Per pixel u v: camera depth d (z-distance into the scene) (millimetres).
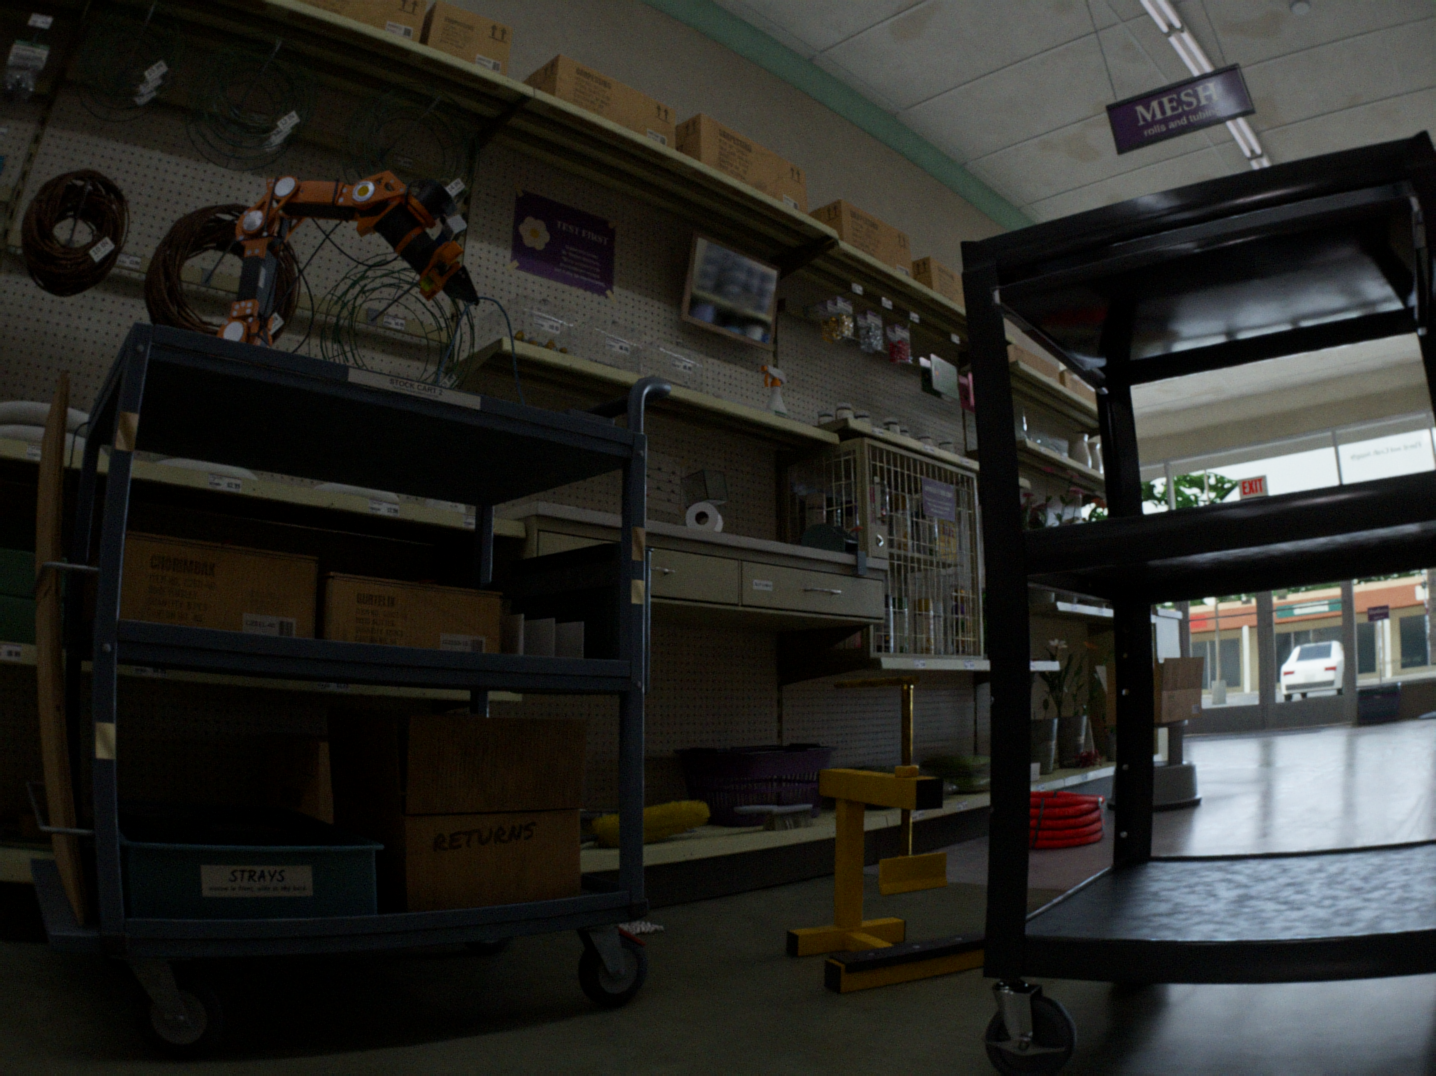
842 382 3491
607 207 2822
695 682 2802
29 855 1232
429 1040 1120
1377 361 6741
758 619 2619
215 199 1968
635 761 1390
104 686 894
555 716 2457
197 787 1787
